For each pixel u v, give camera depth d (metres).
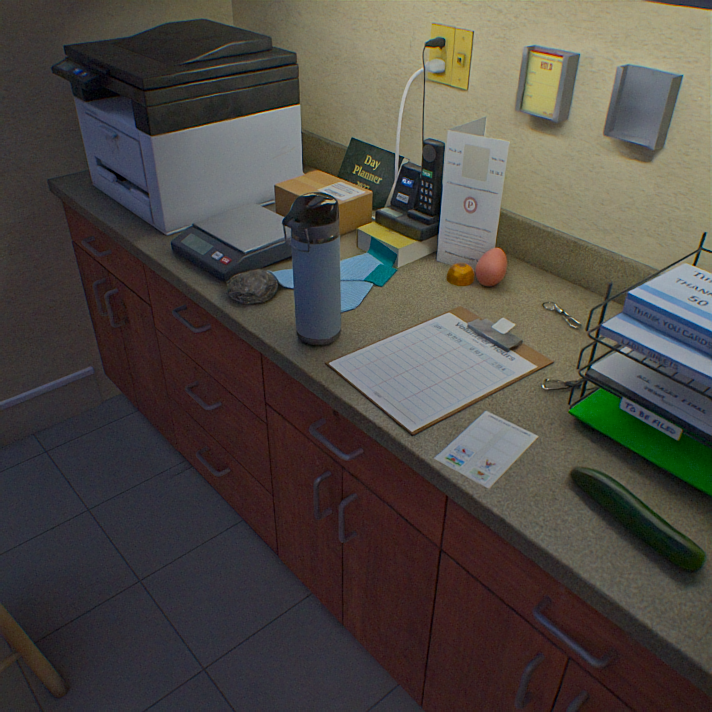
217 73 1.474
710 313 0.940
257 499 1.614
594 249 1.341
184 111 1.463
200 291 1.368
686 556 0.815
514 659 1.043
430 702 1.319
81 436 2.145
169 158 1.488
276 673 1.522
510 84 1.368
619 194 1.279
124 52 1.562
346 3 1.625
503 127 1.419
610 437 1.002
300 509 1.445
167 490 1.964
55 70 1.596
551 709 1.024
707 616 0.783
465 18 1.390
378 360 1.177
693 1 0.796
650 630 0.770
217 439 1.667
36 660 1.392
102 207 1.697
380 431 1.044
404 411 1.067
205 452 1.770
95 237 1.793
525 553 0.888
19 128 1.748
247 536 1.832
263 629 1.609
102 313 1.900
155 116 1.426
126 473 2.017
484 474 0.962
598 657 0.893
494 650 1.077
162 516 1.885
